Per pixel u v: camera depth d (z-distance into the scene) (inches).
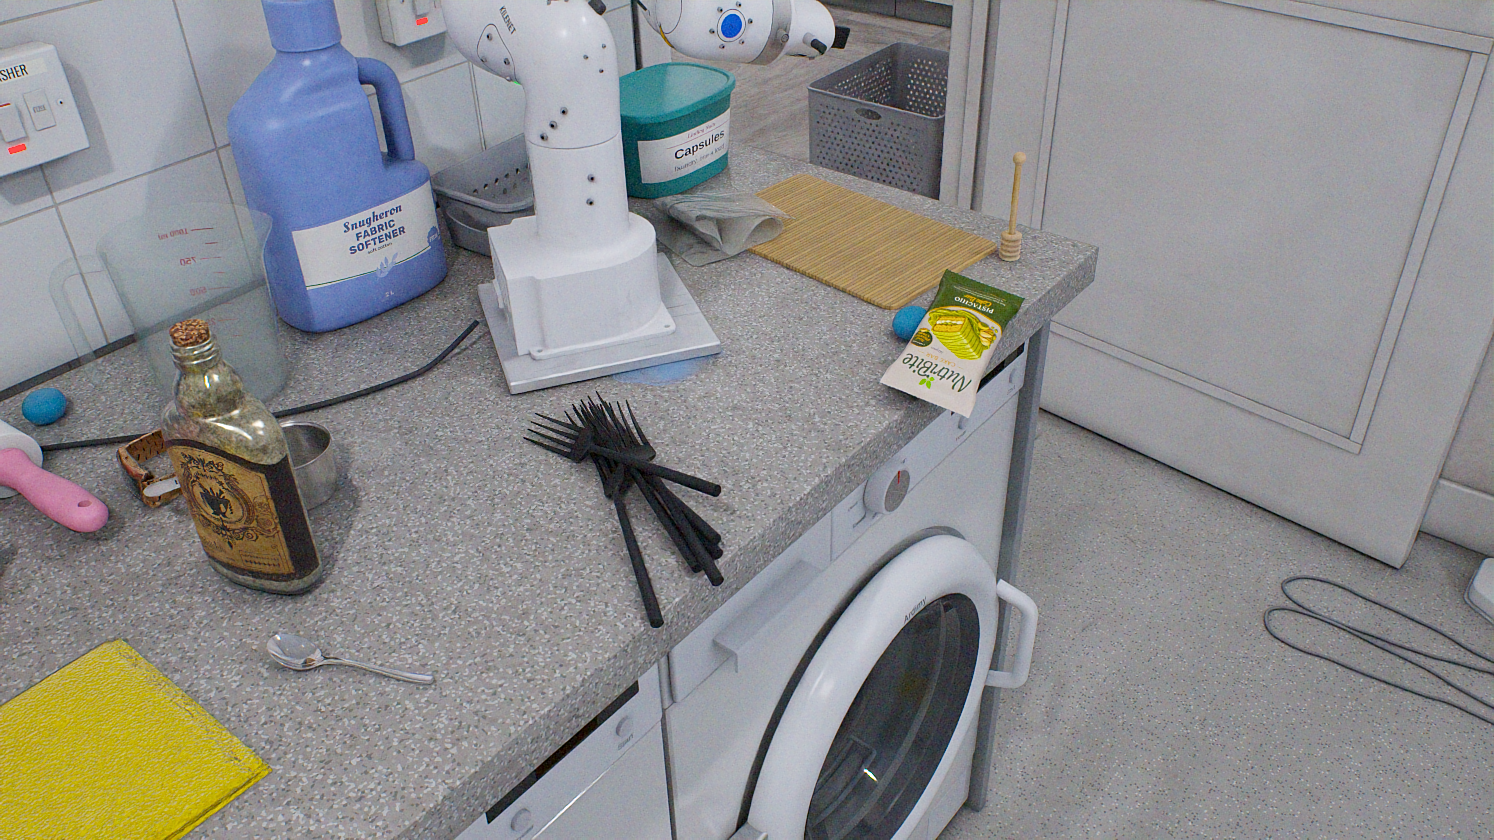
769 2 41.29
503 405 39.44
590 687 29.87
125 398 40.34
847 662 44.28
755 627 38.64
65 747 27.83
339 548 33.74
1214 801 68.59
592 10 36.87
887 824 54.91
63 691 29.18
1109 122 84.89
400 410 39.35
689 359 41.38
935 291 45.02
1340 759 70.79
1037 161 90.56
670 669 37.20
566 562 33.03
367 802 26.64
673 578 32.39
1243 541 86.81
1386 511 82.39
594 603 31.67
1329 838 66.42
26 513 35.38
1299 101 74.90
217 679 29.77
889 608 45.48
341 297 43.02
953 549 49.28
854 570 45.41
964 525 52.92
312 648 30.34
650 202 52.10
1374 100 71.75
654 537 33.80
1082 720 73.66
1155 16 79.20
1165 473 93.55
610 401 39.48
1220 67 77.55
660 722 37.81
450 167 48.81
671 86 52.74
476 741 27.98
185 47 41.59
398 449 37.56
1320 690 75.16
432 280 45.78
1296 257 79.31
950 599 51.67
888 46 116.51
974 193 98.21
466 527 34.36
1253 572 84.11
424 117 50.46
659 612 30.89
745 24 40.87
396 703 28.99
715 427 38.13
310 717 28.70
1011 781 70.07
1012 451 54.41
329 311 43.03
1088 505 90.58
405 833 26.14
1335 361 80.43
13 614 31.86
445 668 29.89
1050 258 46.96
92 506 33.38
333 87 40.21
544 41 36.41
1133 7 80.02
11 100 36.78
